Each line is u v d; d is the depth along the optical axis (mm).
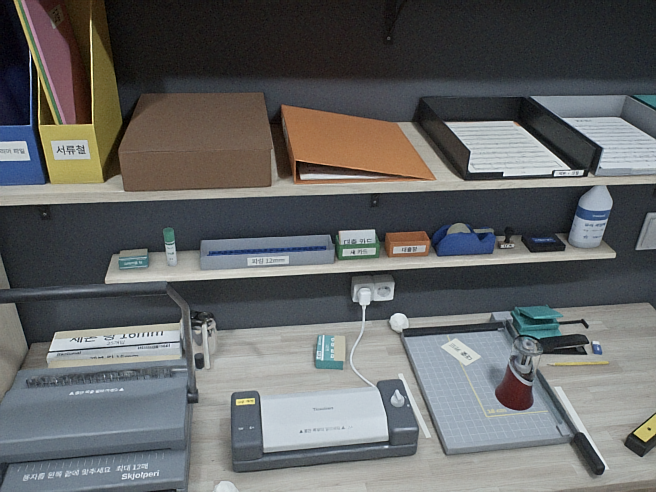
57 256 1457
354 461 1283
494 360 1540
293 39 1272
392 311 1703
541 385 1468
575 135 1195
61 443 1160
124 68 1252
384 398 1326
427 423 1382
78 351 1479
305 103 1348
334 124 1284
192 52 1255
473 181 1137
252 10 1230
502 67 1373
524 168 1176
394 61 1328
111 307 1556
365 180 1109
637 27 1370
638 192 1613
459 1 1281
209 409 1396
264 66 1292
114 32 1213
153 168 1026
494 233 1613
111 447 1177
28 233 1414
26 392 1254
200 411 1390
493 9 1301
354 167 1090
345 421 1266
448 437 1317
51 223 1409
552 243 1558
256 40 1262
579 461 1304
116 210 1416
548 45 1361
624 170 1171
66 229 1423
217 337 1533
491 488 1237
